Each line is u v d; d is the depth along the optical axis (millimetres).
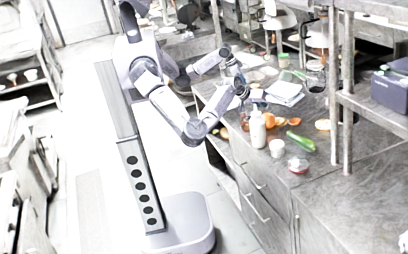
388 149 1485
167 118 1388
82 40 7453
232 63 2000
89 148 3526
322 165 1463
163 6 4013
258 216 1728
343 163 1380
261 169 1615
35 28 4527
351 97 1211
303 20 3936
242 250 2161
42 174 2661
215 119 1421
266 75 2343
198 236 1985
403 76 1069
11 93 4736
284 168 1486
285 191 1428
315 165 1471
